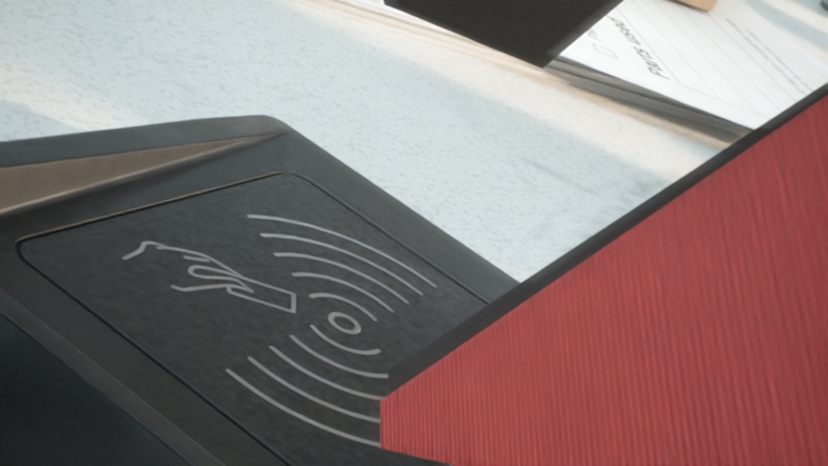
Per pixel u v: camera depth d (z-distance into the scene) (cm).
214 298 13.6
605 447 5.1
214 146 16.5
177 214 14.8
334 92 24.4
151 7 24.0
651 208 5.4
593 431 5.2
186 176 15.7
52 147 13.9
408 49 28.7
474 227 21.7
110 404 10.2
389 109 24.9
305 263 15.1
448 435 6.2
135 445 9.9
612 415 5.1
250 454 11.6
